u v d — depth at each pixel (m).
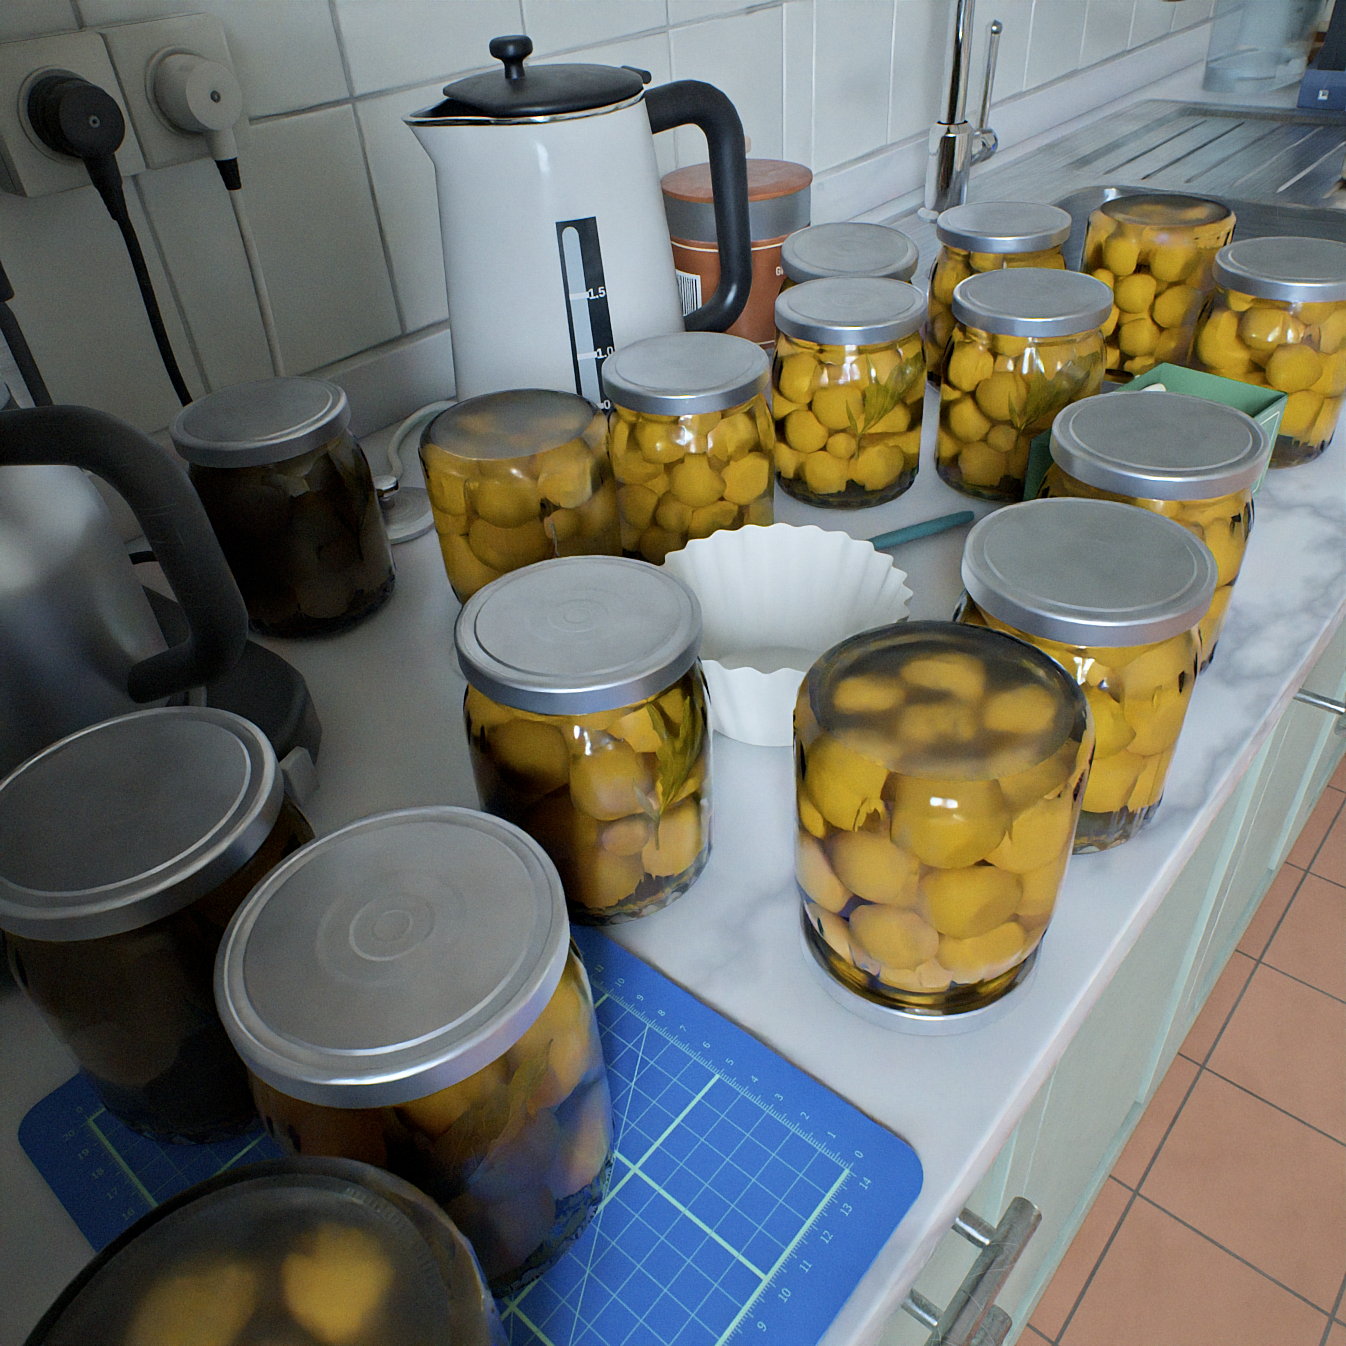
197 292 0.661
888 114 1.139
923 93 1.171
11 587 0.375
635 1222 0.316
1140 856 0.418
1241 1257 1.155
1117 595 0.362
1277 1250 1.158
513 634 0.363
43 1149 0.347
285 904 0.273
